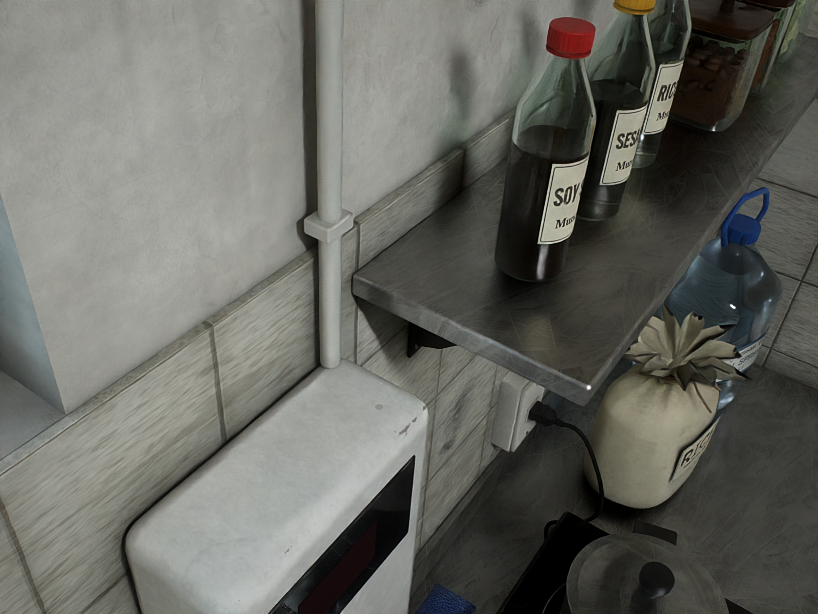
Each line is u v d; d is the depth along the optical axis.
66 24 0.351
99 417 0.455
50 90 0.357
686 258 0.669
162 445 0.514
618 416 1.133
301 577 0.522
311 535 0.517
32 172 0.366
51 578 0.477
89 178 0.394
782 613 1.098
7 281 0.400
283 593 0.510
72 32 0.355
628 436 1.126
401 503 0.622
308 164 0.537
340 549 0.555
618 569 0.920
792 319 1.410
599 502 1.156
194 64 0.420
